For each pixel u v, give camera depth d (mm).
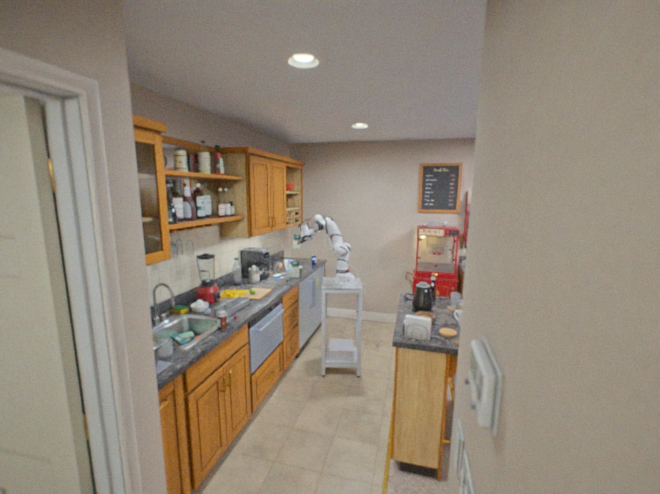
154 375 1161
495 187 561
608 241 226
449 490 914
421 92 2186
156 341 1618
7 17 702
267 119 3032
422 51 1553
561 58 319
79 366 1016
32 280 939
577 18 289
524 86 430
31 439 1077
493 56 632
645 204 191
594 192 247
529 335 366
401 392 2029
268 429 2506
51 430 1027
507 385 436
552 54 342
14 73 710
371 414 2684
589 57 265
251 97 2329
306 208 4636
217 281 2992
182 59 1666
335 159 4417
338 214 4532
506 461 424
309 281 3743
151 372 1146
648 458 179
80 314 962
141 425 1115
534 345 349
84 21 860
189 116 2551
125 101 991
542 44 372
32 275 936
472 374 548
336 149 4392
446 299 2629
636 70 206
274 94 2253
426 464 2066
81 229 922
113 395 1002
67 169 884
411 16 1245
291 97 2322
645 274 188
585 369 247
